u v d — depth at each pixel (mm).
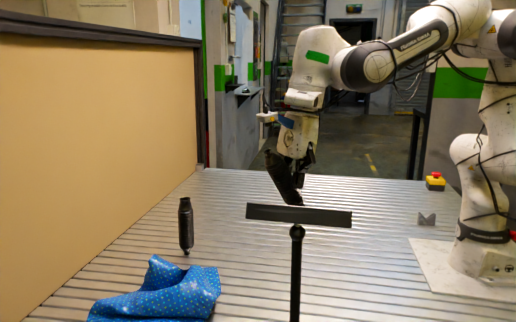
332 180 1924
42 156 938
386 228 1395
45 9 1921
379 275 1097
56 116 978
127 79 1311
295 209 607
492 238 1050
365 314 932
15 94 849
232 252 1210
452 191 1792
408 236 1337
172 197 1677
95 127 1143
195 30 4783
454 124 2758
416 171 4501
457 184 2862
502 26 872
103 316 913
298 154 834
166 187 1685
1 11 761
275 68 6518
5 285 856
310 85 832
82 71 1071
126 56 1298
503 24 871
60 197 1009
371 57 750
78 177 1078
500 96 974
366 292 1026
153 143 1532
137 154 1406
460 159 1093
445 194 1751
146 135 1469
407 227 1409
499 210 1035
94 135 1140
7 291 863
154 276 980
